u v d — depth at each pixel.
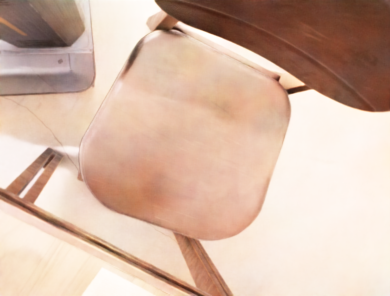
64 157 1.152
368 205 1.449
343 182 1.406
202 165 0.767
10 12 0.449
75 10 0.617
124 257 0.492
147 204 0.753
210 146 0.768
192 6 0.510
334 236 1.434
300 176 1.358
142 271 0.474
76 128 1.147
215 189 0.781
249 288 1.380
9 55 0.838
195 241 1.144
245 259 1.357
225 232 0.803
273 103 0.792
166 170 0.749
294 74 0.637
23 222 0.430
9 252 0.431
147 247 1.261
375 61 0.494
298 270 1.419
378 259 1.502
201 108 0.754
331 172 1.387
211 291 0.843
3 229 0.426
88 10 0.855
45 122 1.123
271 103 0.791
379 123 1.404
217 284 0.857
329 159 1.376
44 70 0.860
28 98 1.102
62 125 1.136
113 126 0.713
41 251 0.440
